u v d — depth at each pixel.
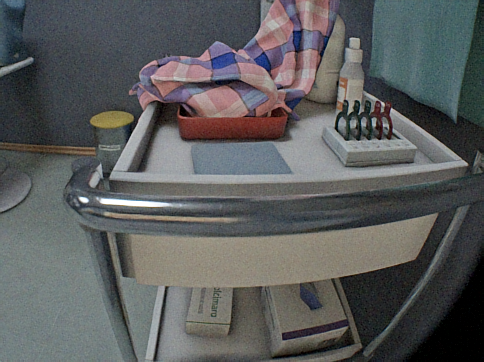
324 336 0.332
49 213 1.486
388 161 0.262
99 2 1.804
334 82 0.450
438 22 0.234
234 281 0.274
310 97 0.477
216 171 0.267
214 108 0.346
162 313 0.471
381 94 0.509
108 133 1.760
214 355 0.376
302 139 0.339
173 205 0.136
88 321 0.870
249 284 0.274
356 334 0.337
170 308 0.482
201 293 0.468
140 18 1.815
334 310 0.362
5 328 0.773
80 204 0.143
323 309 0.370
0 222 1.373
